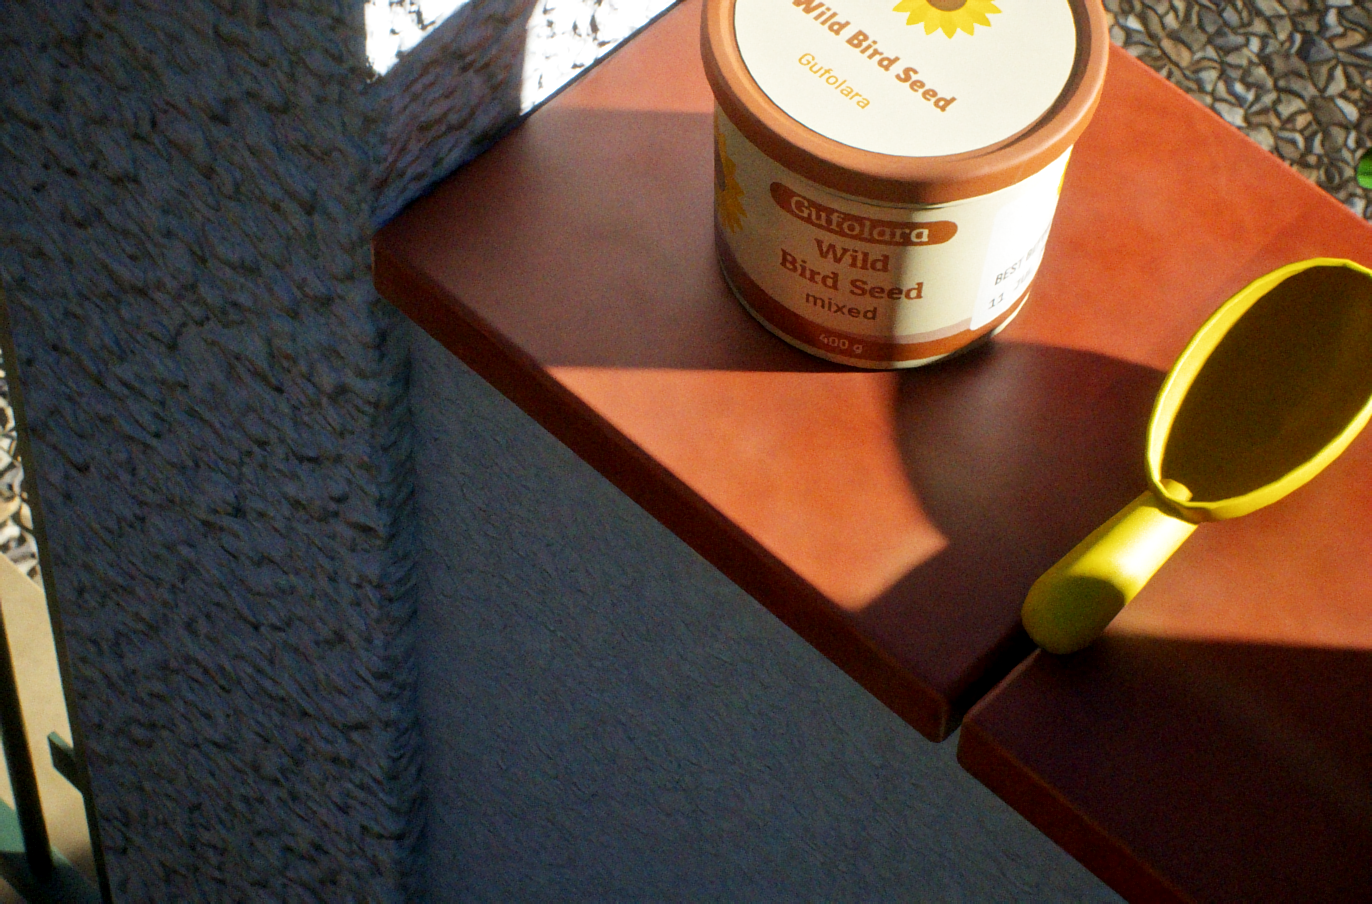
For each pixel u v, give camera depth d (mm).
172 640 1350
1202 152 1048
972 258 956
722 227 993
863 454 978
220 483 1220
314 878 1395
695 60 1059
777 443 978
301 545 1200
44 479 1348
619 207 1025
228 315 1131
